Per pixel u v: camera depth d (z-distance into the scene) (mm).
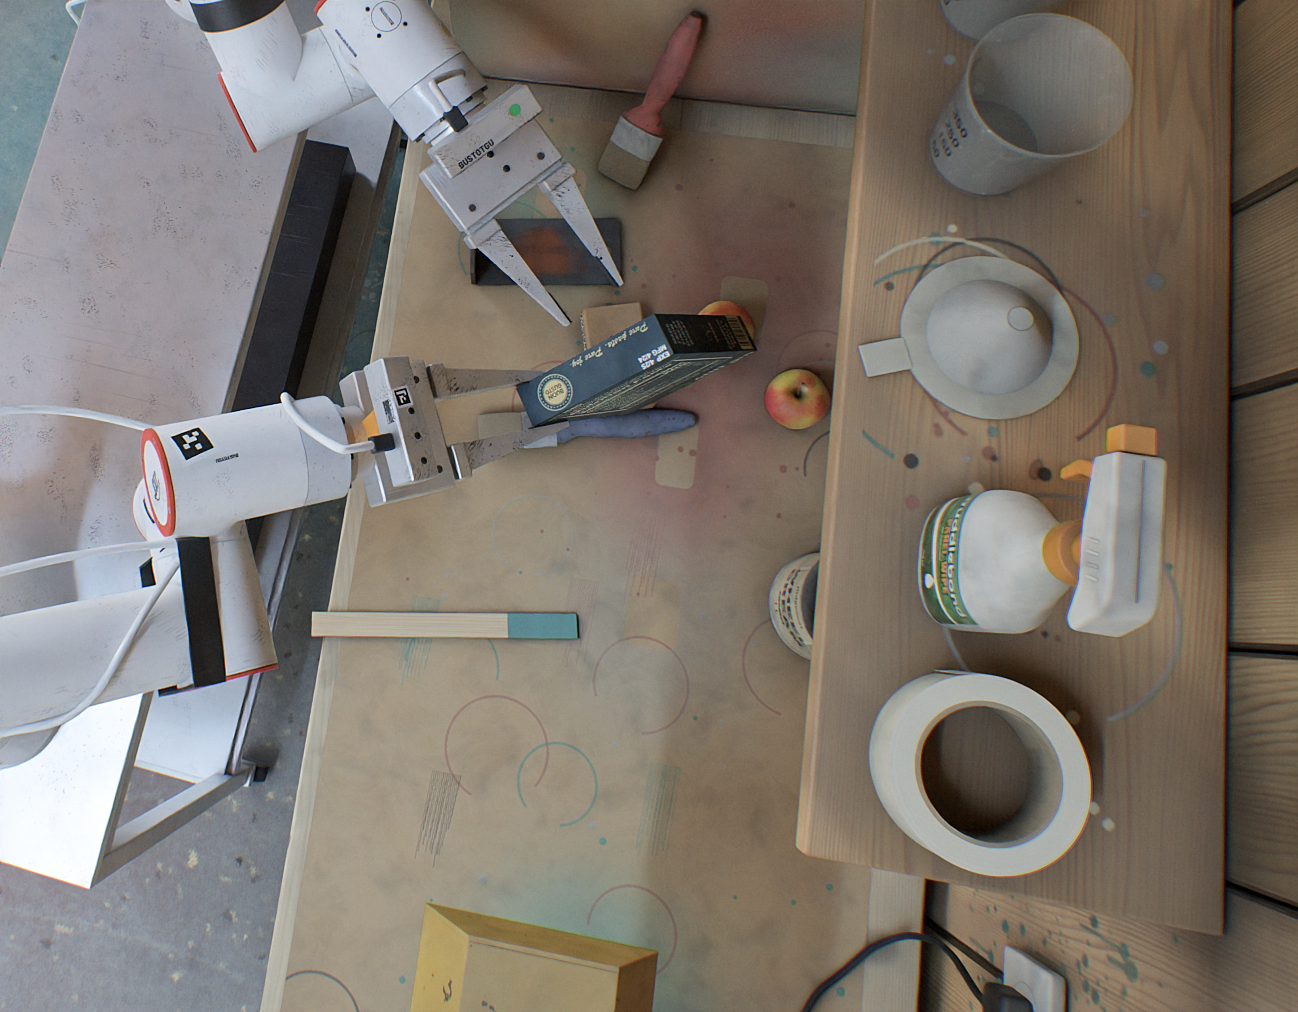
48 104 2368
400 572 1229
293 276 1886
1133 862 709
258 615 914
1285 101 750
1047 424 772
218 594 900
